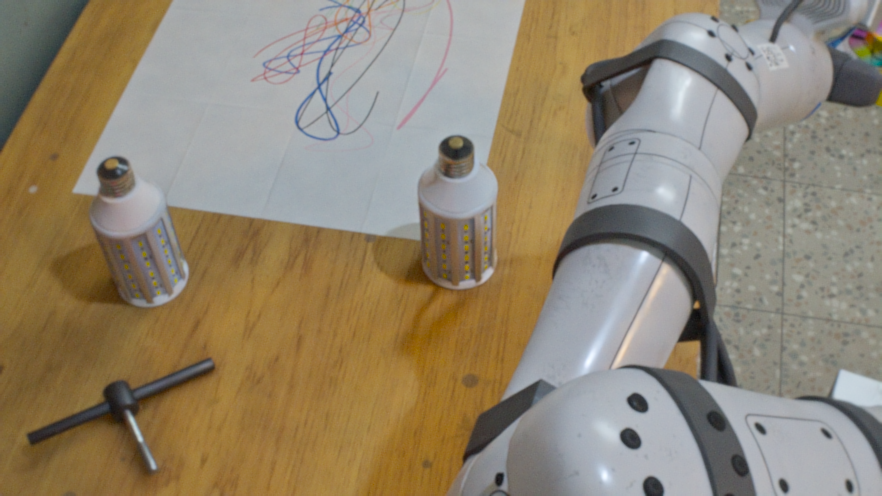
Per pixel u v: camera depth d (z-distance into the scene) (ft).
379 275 3.015
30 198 3.214
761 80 2.261
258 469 2.672
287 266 3.040
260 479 2.656
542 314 1.685
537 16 3.634
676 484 1.212
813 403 1.528
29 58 3.549
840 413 1.524
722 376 1.743
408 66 3.501
